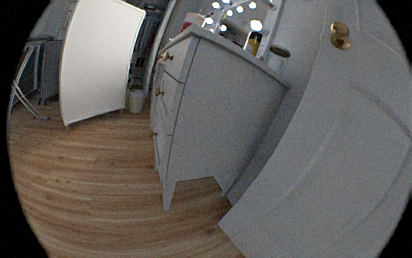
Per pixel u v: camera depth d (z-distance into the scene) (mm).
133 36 799
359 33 88
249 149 549
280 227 299
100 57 615
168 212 529
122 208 429
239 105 379
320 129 238
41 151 255
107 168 574
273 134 528
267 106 451
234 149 490
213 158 456
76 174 399
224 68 290
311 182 250
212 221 564
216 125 378
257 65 316
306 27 336
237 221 444
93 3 240
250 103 398
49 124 449
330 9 128
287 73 463
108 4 360
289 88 447
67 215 192
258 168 583
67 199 252
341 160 190
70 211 222
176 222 495
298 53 403
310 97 254
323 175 226
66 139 512
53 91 622
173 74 306
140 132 1044
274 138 522
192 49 231
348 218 135
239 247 423
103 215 339
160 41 1610
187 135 345
